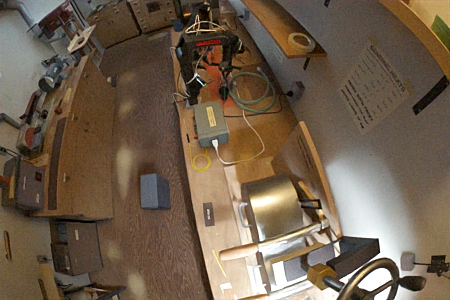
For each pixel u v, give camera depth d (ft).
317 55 1.876
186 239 5.137
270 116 3.325
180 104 3.574
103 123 5.973
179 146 6.383
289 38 1.894
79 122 4.492
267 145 3.103
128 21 8.287
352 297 0.422
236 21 4.757
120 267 4.756
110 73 8.451
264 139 3.151
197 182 2.938
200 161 3.076
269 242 1.299
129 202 5.688
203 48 4.246
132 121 6.983
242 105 3.366
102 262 4.661
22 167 2.454
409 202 0.964
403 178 1.065
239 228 2.500
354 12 1.113
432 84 0.566
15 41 2.409
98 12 6.883
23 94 3.355
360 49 1.288
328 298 1.209
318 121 2.585
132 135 6.719
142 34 9.755
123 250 5.013
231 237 2.559
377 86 1.236
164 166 6.128
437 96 0.542
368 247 0.772
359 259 0.753
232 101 3.504
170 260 4.876
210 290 4.424
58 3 4.192
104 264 4.774
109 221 5.431
